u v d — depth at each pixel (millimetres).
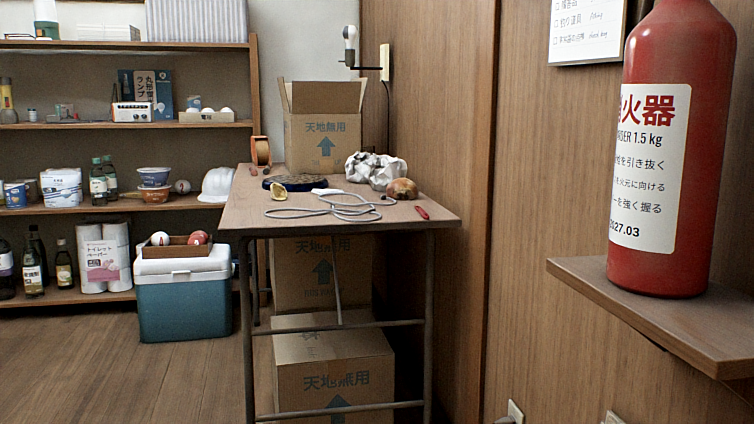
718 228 727
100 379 2265
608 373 977
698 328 587
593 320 1017
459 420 1775
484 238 1472
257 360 2425
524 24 1242
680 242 650
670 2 638
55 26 2712
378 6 2768
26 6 2924
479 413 1567
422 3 2016
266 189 1993
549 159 1154
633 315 634
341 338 1910
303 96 2249
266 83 3212
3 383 2232
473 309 1569
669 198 643
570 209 1080
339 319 1682
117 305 3030
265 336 2658
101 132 3104
